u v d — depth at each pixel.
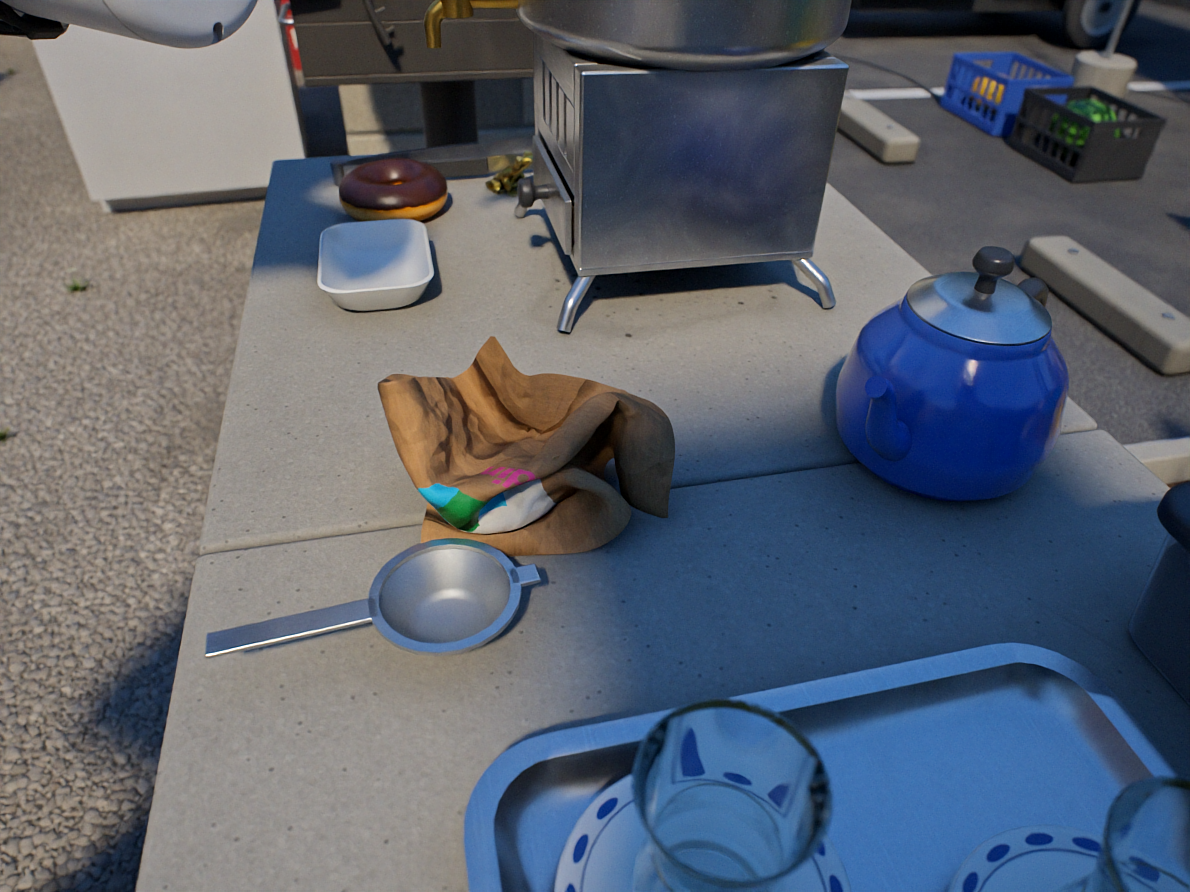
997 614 0.448
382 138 1.823
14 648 1.269
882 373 0.491
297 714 0.386
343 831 0.345
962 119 3.491
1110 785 0.365
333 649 0.416
